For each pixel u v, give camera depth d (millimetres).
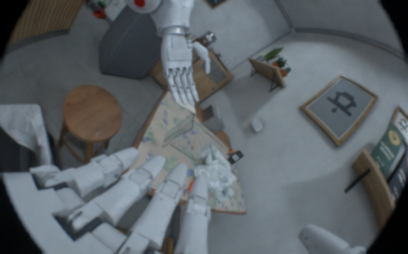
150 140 289
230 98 1459
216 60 1598
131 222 488
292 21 1366
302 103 702
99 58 949
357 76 357
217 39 1778
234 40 1784
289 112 749
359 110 299
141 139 267
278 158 608
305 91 734
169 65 233
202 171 356
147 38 938
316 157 434
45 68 300
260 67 1203
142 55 1105
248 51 1895
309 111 604
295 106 737
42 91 284
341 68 513
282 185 485
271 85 1011
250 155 764
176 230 632
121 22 766
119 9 1220
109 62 877
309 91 703
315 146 473
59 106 423
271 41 1748
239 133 977
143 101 1334
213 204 325
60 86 453
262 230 372
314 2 603
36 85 225
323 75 653
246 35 1720
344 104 410
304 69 862
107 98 453
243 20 1556
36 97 229
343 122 379
